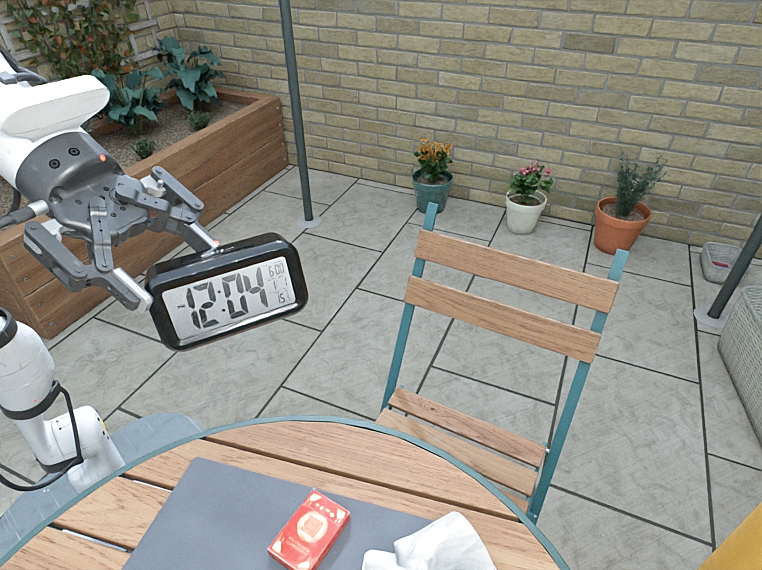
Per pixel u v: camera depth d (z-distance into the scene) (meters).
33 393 0.759
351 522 0.635
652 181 2.351
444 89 2.498
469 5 2.233
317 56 2.673
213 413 1.658
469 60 2.366
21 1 2.117
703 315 2.025
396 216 2.669
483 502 0.659
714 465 1.505
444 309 1.076
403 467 0.699
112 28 2.524
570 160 2.449
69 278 0.382
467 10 2.247
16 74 0.412
